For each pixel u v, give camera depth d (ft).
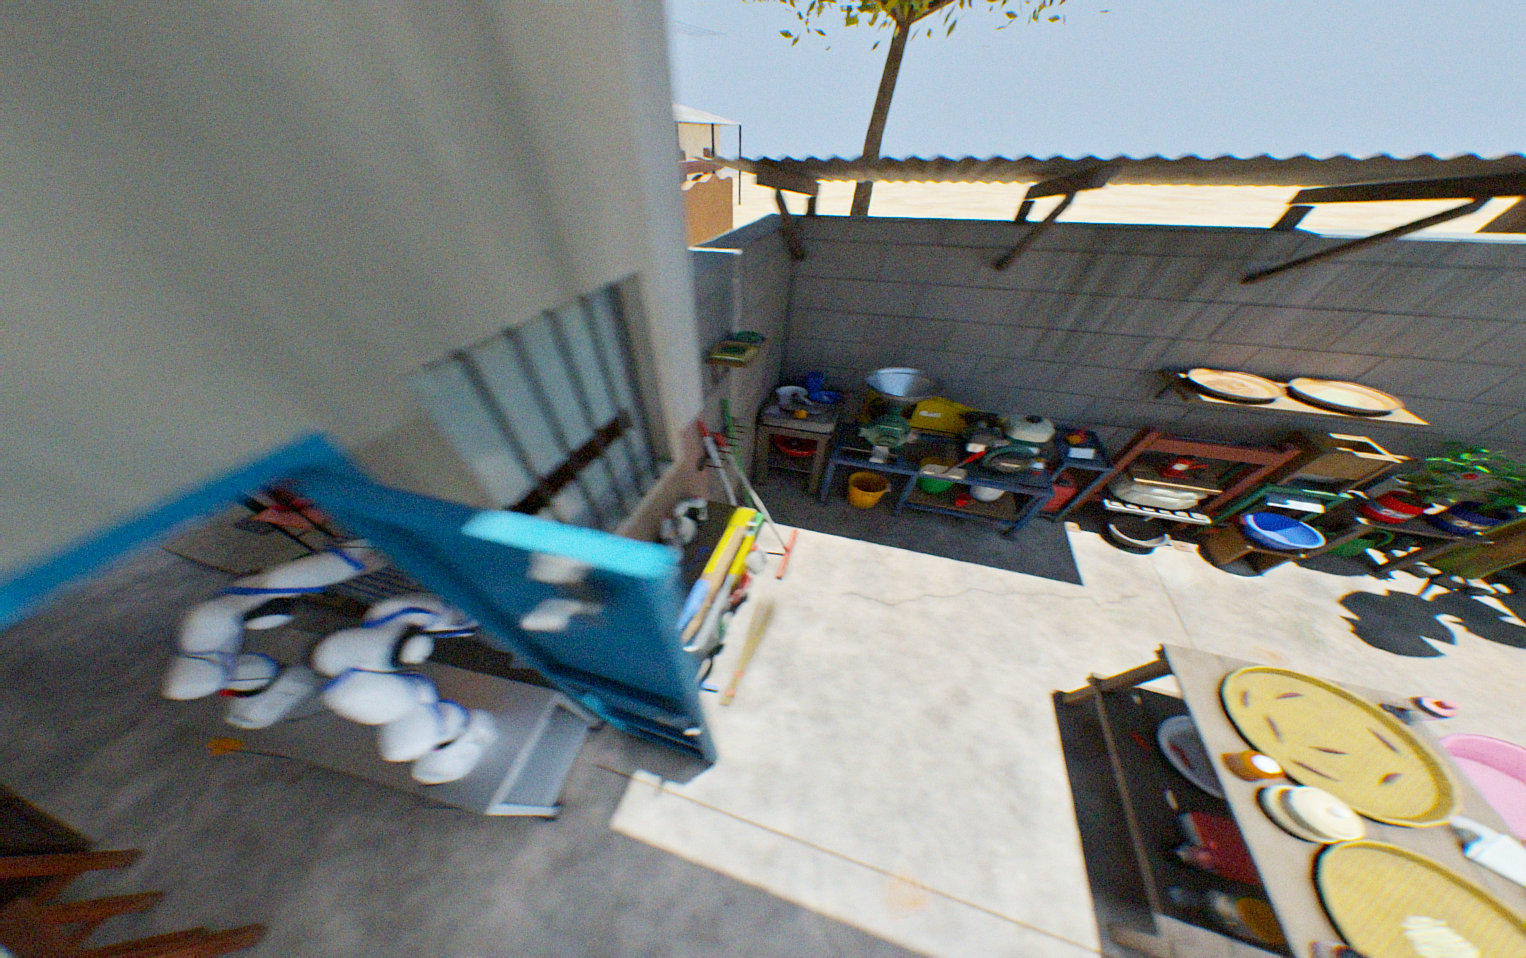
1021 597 7.959
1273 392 6.946
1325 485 7.724
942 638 7.326
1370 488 8.150
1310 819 3.446
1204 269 6.583
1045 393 8.806
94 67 1.064
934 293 7.945
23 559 1.170
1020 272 7.298
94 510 1.260
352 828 5.377
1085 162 4.278
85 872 5.077
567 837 5.285
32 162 1.025
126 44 1.096
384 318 1.840
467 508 1.527
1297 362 7.147
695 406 5.603
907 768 5.824
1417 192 4.569
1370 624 7.448
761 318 7.366
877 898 4.833
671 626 1.657
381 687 3.096
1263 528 8.240
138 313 1.233
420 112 1.747
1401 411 6.565
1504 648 7.079
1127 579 8.255
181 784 5.767
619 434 5.751
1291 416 7.810
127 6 1.082
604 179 2.845
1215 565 8.495
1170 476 8.221
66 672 7.016
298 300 1.557
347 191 1.599
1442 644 7.145
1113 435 9.093
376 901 4.857
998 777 5.731
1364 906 3.272
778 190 5.676
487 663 7.061
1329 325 6.655
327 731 4.424
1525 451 7.197
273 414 1.582
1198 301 6.910
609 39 2.551
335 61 1.469
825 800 5.553
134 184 1.166
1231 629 7.401
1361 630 7.361
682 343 4.690
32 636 7.540
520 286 2.457
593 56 2.477
